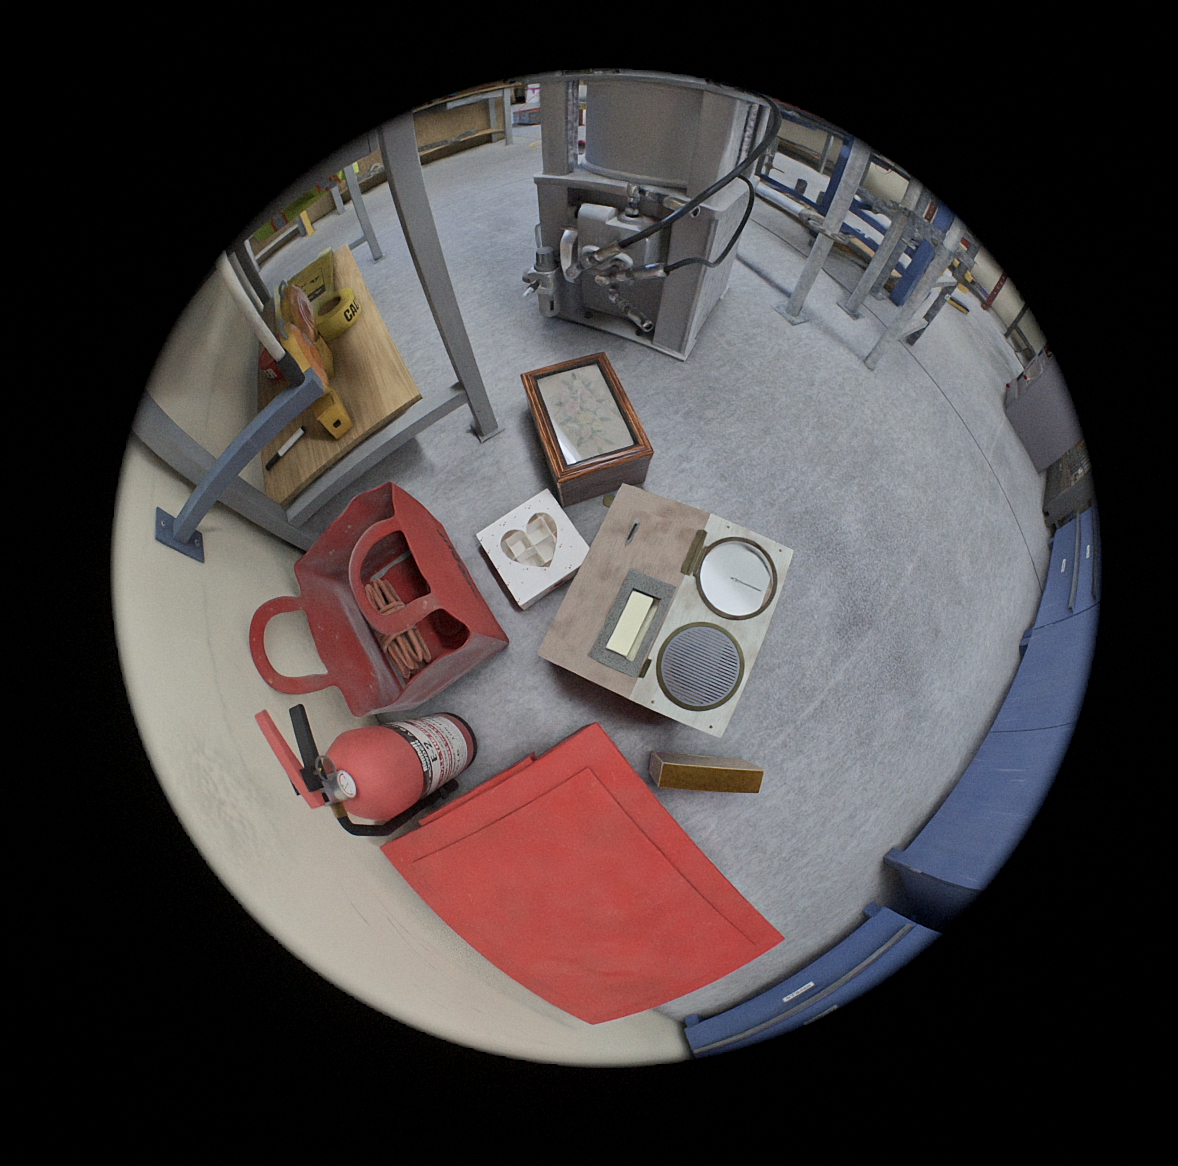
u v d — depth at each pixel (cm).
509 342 100.0
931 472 96.2
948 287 72.6
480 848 44.0
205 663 32.0
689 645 62.7
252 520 57.2
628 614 66.1
